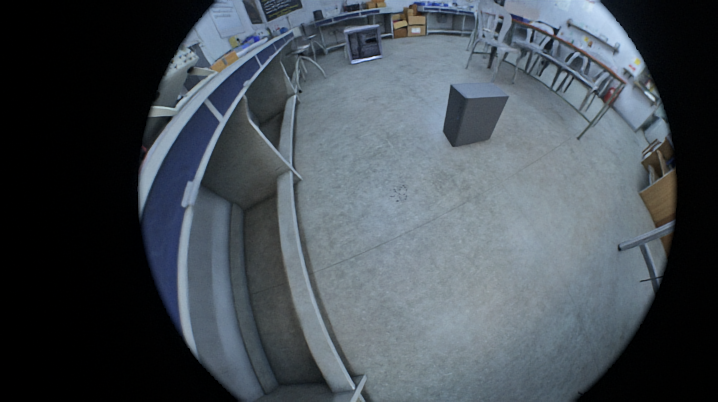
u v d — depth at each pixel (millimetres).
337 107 1258
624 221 643
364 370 429
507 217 751
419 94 1304
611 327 318
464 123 813
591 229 664
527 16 968
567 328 423
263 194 798
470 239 709
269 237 716
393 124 1099
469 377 396
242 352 293
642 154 1098
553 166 908
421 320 548
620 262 508
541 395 253
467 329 515
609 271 507
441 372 422
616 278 467
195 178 164
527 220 735
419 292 607
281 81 1094
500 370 392
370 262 672
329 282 624
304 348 455
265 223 756
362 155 966
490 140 1014
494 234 713
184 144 137
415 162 928
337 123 1140
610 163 942
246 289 552
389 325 539
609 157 984
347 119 1157
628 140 1230
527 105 1287
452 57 1899
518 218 744
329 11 1779
